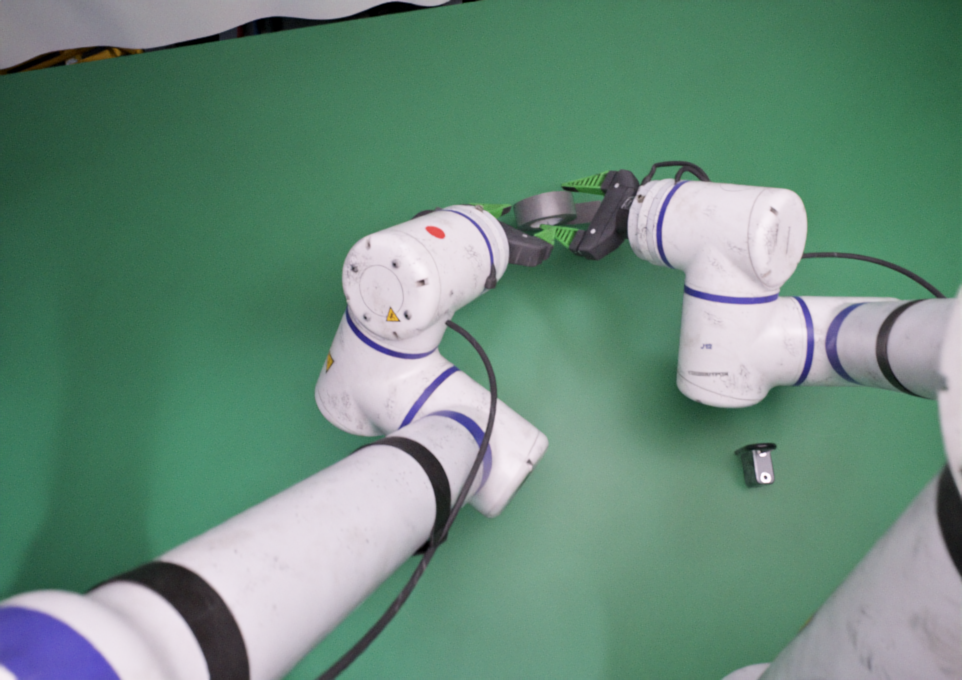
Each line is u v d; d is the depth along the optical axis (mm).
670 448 939
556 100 1114
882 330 598
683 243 725
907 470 929
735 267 691
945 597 266
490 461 624
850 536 902
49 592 260
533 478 927
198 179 1070
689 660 856
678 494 920
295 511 384
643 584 884
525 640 864
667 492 920
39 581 886
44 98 1119
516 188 1064
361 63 1138
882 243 1034
